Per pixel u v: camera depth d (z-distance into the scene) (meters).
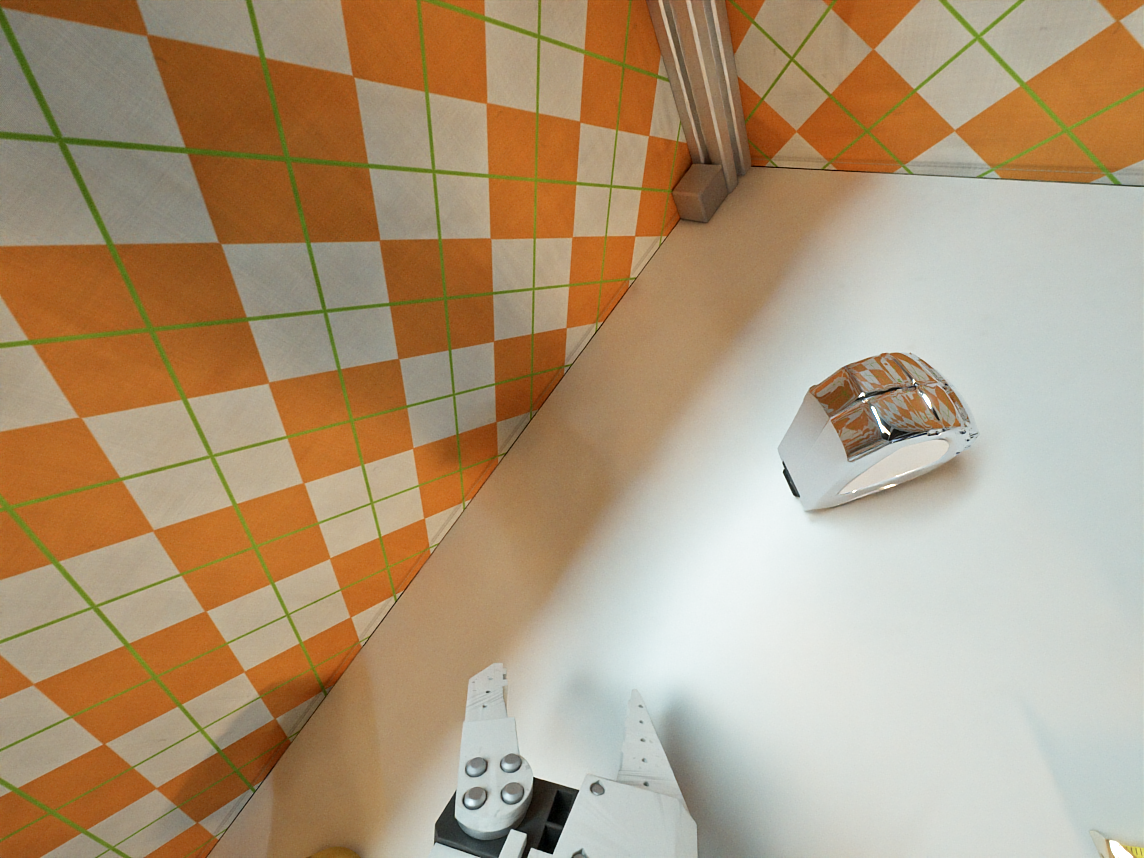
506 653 0.259
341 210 0.189
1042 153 0.210
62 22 0.124
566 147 0.247
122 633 0.208
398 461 0.268
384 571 0.301
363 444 0.247
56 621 0.188
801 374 0.240
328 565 0.268
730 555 0.220
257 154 0.163
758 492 0.225
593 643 0.236
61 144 0.133
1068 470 0.171
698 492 0.241
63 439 0.164
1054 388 0.183
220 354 0.184
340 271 0.200
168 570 0.209
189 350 0.176
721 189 0.314
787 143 0.290
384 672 0.300
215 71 0.147
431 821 0.240
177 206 0.156
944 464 0.191
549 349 0.310
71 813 0.231
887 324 0.228
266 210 0.172
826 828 0.163
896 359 0.156
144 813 0.262
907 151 0.247
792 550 0.207
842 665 0.180
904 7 0.196
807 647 0.189
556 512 0.283
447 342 0.253
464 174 0.216
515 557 0.285
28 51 0.123
